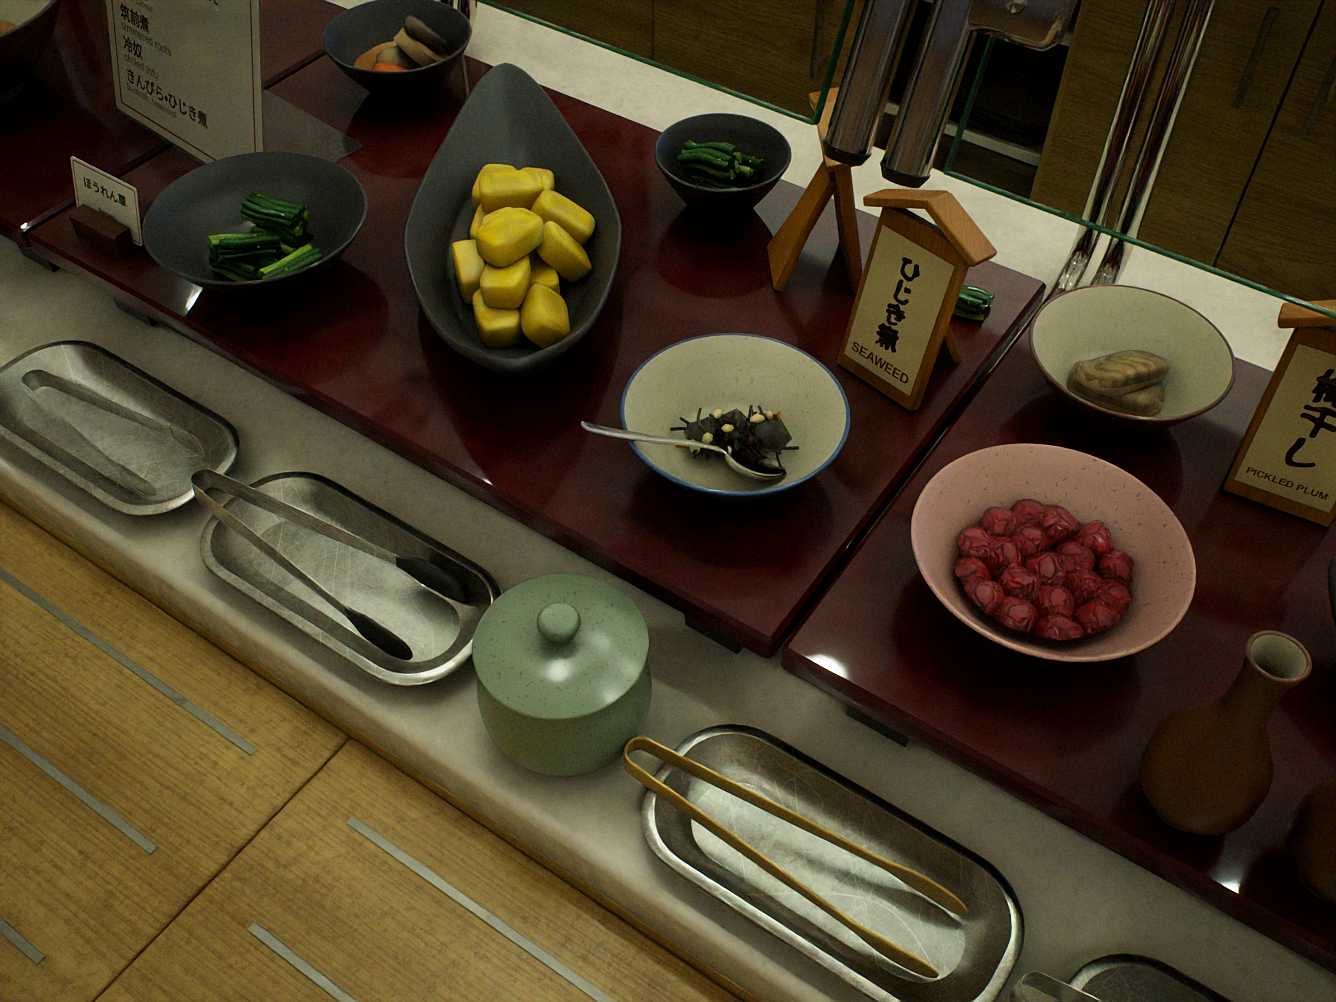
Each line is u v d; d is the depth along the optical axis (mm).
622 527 756
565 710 665
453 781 749
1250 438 752
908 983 652
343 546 839
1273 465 753
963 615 657
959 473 728
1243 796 585
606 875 700
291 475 855
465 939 719
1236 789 583
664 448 773
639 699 702
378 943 717
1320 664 696
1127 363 797
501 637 690
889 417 819
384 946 715
